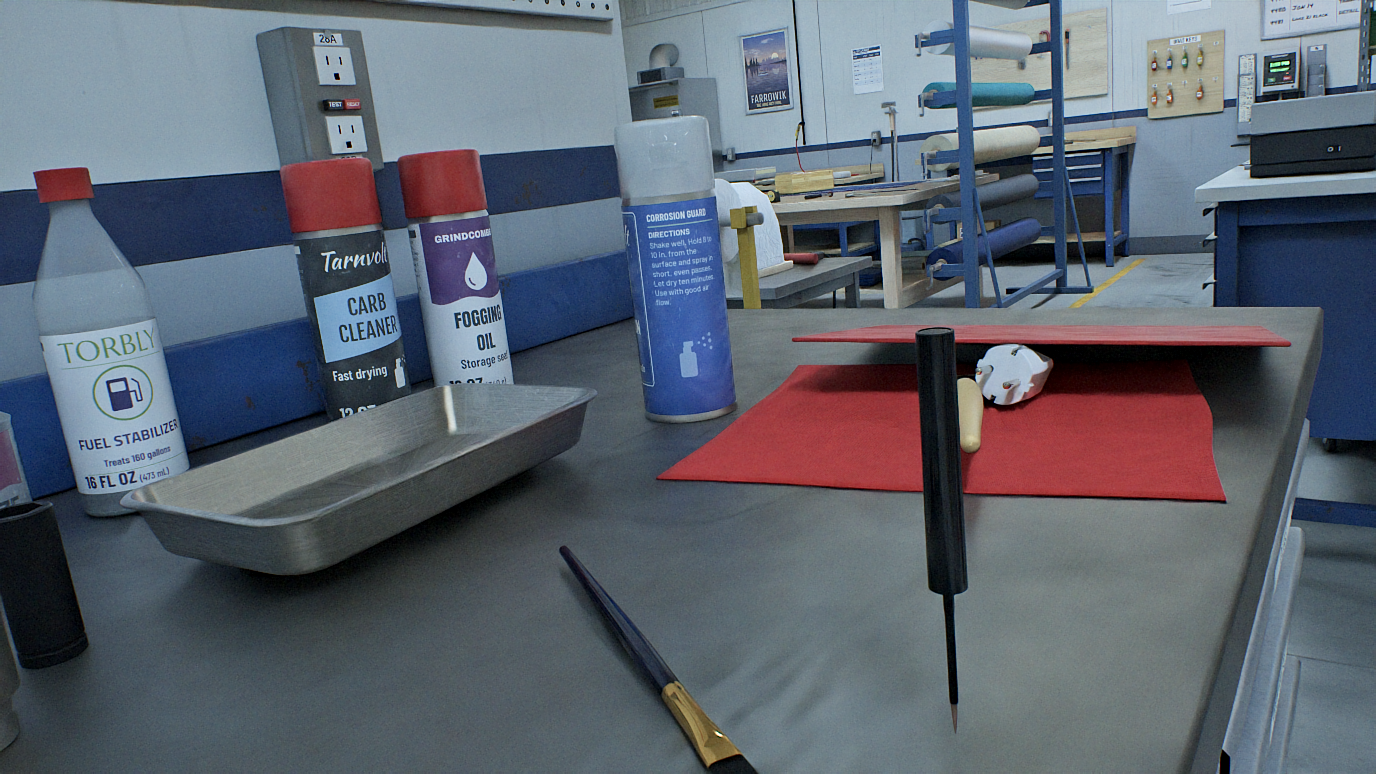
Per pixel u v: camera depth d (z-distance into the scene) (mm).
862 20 8400
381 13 884
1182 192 7338
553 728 315
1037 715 294
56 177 564
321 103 788
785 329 975
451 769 299
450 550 479
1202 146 7192
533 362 947
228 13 768
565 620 391
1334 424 2177
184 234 747
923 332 261
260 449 549
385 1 881
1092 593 366
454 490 504
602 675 345
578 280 1075
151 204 726
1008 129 5708
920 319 951
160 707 356
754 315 1080
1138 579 373
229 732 334
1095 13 7358
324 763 309
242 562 448
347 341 716
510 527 502
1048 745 279
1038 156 7354
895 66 8334
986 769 272
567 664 356
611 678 343
